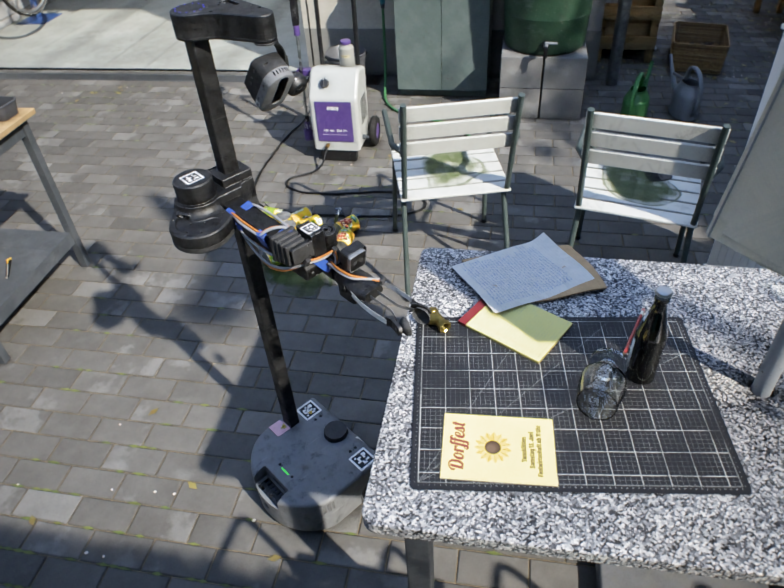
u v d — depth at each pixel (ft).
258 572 5.882
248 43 16.845
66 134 13.192
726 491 3.604
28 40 18.070
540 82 12.183
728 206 3.309
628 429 3.964
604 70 14.354
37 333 8.539
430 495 3.693
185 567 5.949
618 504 3.589
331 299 8.784
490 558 5.879
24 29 18.892
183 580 5.853
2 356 8.047
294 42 16.721
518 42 11.959
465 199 10.541
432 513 3.605
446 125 7.207
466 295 5.017
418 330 4.730
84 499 6.554
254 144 12.415
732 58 14.575
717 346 4.471
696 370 4.302
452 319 4.803
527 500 3.637
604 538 3.439
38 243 9.016
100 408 7.484
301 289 8.974
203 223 4.361
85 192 11.332
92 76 15.634
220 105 4.288
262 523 6.262
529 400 4.178
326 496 5.868
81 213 10.800
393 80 14.469
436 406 4.179
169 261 9.630
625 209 7.580
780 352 3.878
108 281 9.331
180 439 7.087
